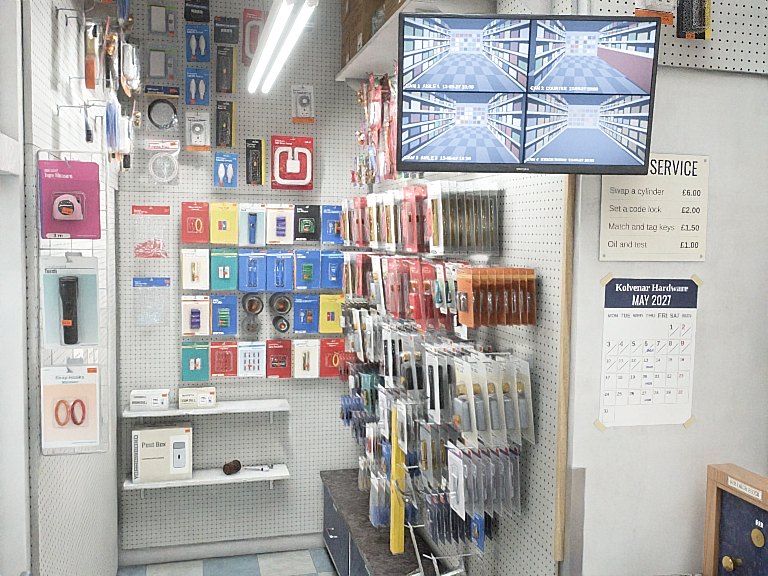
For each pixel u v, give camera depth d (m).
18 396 1.789
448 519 2.501
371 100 3.579
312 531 4.322
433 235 2.458
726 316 2.168
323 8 4.137
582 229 2.031
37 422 1.853
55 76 2.111
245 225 4.026
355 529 3.427
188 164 4.009
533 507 2.264
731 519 1.951
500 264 2.501
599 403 2.080
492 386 2.236
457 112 1.852
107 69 2.572
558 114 1.856
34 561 1.870
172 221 4.008
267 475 4.046
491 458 2.324
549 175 2.158
